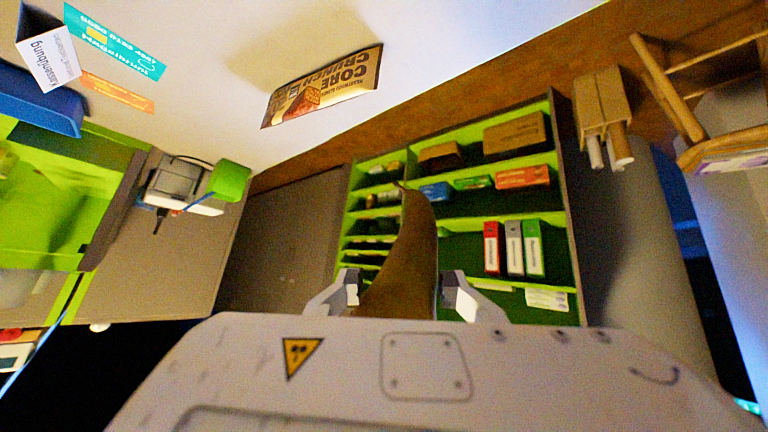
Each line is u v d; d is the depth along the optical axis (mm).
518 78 1273
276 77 291
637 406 65
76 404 4606
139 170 510
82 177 575
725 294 1272
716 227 1272
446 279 132
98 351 6893
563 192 1098
